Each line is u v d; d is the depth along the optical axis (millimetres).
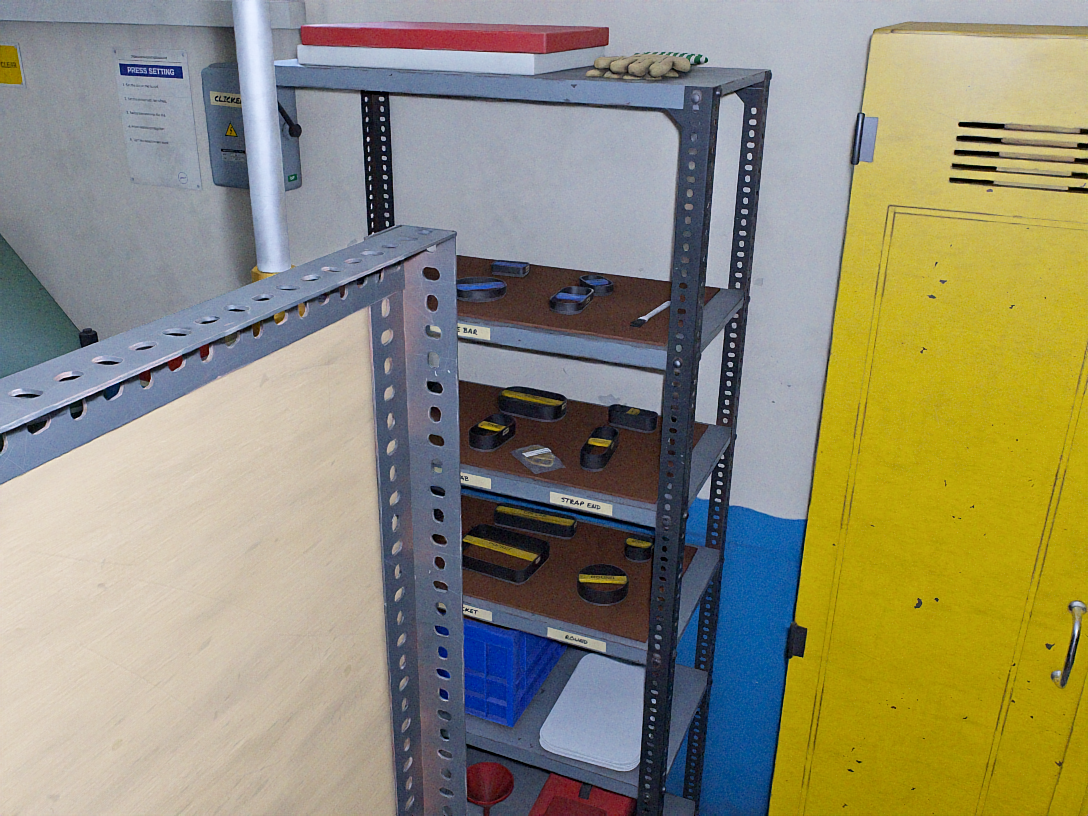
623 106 1773
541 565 1918
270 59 579
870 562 1380
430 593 712
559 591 1842
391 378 636
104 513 435
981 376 1233
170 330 424
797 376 1818
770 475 1908
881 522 1353
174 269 2339
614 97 1380
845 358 1294
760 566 1986
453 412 648
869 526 1362
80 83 2257
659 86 1350
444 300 621
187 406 473
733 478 1942
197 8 1996
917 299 1232
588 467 1697
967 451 1273
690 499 1623
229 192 2194
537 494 1668
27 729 415
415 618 725
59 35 2233
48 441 393
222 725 539
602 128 1803
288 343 526
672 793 2285
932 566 1346
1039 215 1145
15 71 2319
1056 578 1283
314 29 1567
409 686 735
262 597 554
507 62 1465
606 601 1795
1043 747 1372
